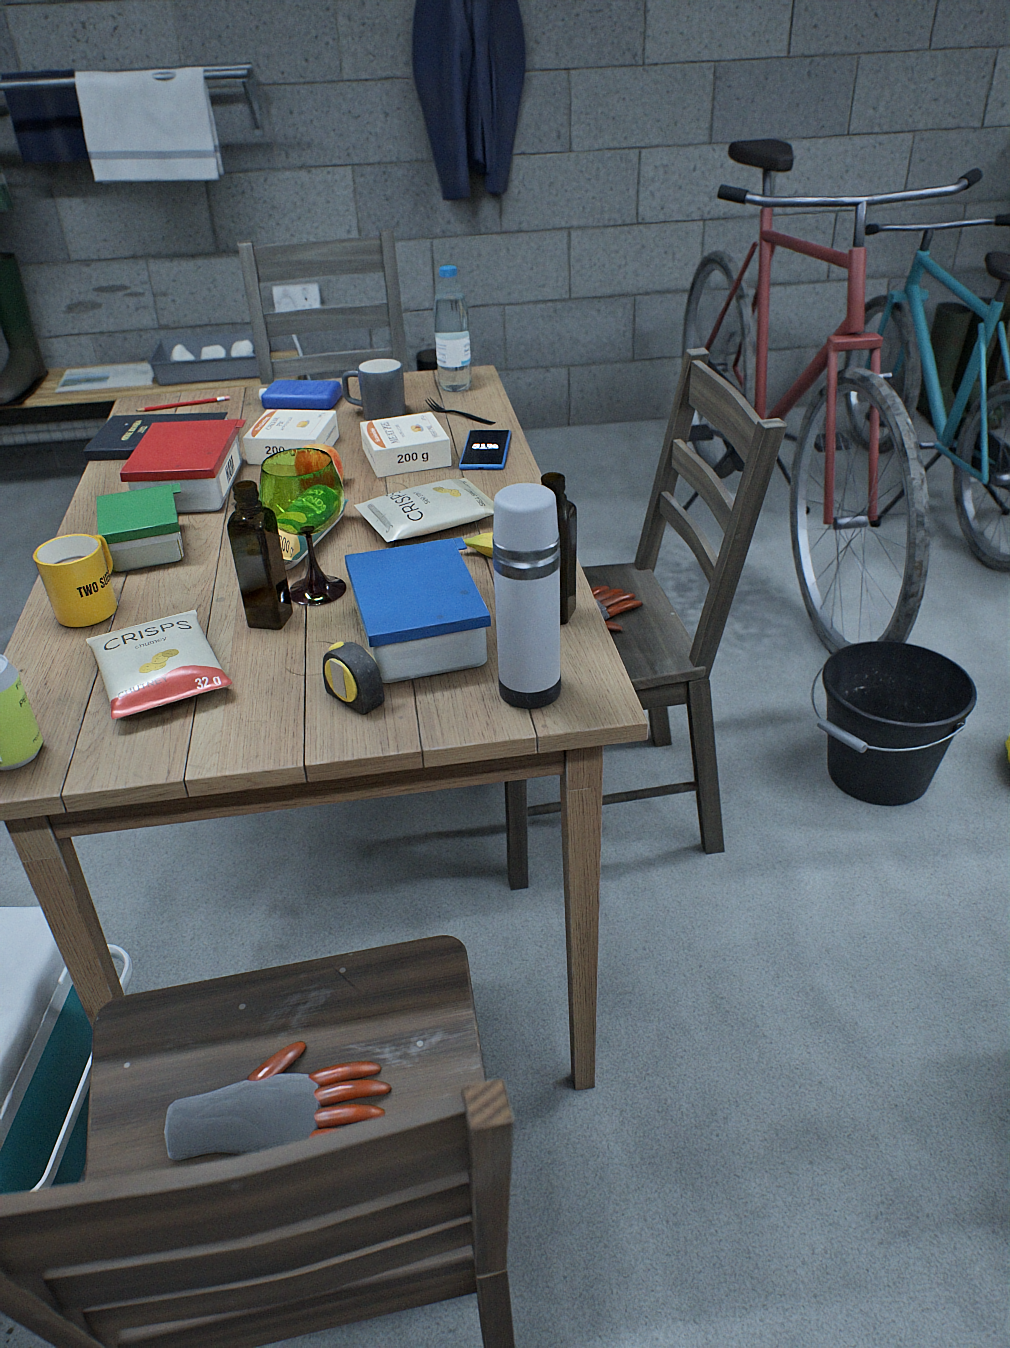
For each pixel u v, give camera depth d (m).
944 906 1.849
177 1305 0.847
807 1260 1.365
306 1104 1.060
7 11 2.837
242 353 3.235
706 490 1.724
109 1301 0.789
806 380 2.474
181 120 2.777
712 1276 1.353
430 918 1.868
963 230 3.507
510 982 1.747
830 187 3.373
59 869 1.171
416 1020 1.164
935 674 2.089
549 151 3.207
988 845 1.968
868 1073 1.585
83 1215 0.670
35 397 3.139
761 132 3.252
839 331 2.254
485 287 3.417
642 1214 1.422
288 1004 1.188
